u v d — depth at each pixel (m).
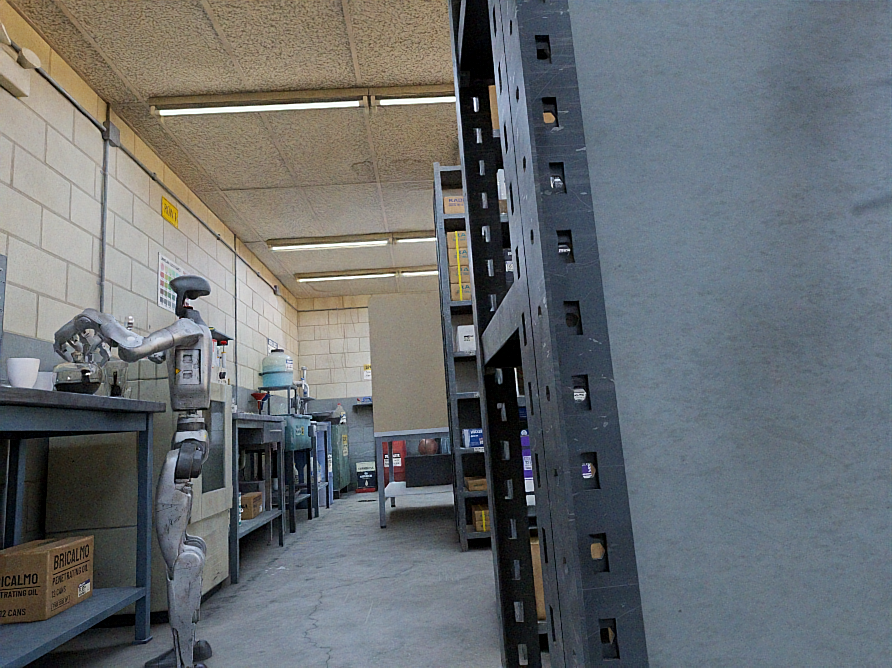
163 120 3.314
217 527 2.835
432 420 4.552
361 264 6.658
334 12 2.677
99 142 3.149
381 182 4.516
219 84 3.147
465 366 3.881
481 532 3.408
